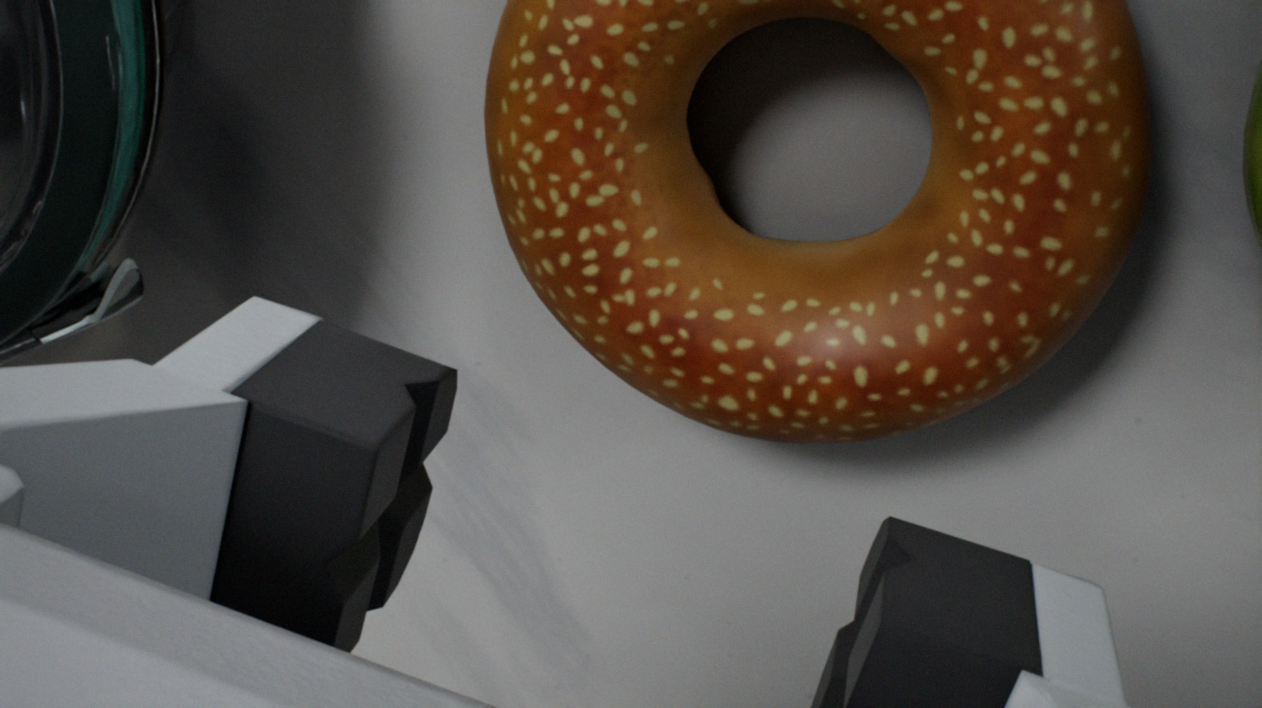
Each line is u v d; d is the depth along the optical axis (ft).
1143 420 0.876
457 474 0.979
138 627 0.168
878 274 0.773
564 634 1.018
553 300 0.806
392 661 1.056
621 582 0.991
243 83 0.891
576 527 0.980
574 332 0.816
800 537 0.952
